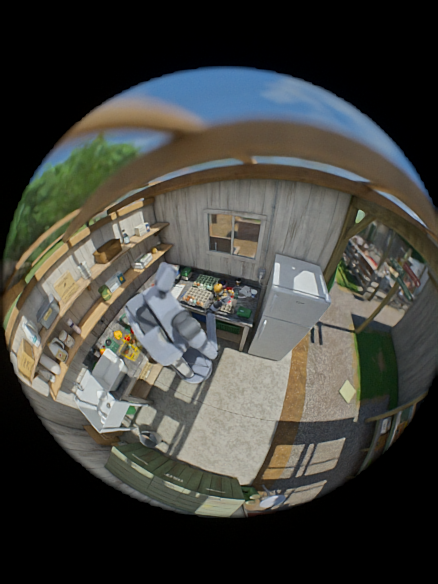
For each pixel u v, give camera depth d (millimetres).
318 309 1059
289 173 506
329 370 1779
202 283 1939
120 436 855
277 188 1029
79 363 826
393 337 1804
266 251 1514
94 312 993
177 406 1474
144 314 886
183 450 968
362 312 2641
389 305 2672
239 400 1592
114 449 380
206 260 1916
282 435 1137
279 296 1120
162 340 884
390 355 1553
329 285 1379
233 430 1261
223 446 1072
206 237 1648
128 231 1312
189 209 1457
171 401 1517
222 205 1325
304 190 941
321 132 66
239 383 1778
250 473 682
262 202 1178
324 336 2277
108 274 1208
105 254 942
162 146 142
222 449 1034
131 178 198
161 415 1332
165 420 1285
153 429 1136
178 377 1799
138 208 1314
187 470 618
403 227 230
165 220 1649
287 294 1077
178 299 1744
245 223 4548
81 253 806
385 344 1828
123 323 1288
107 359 1016
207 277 2043
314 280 1185
